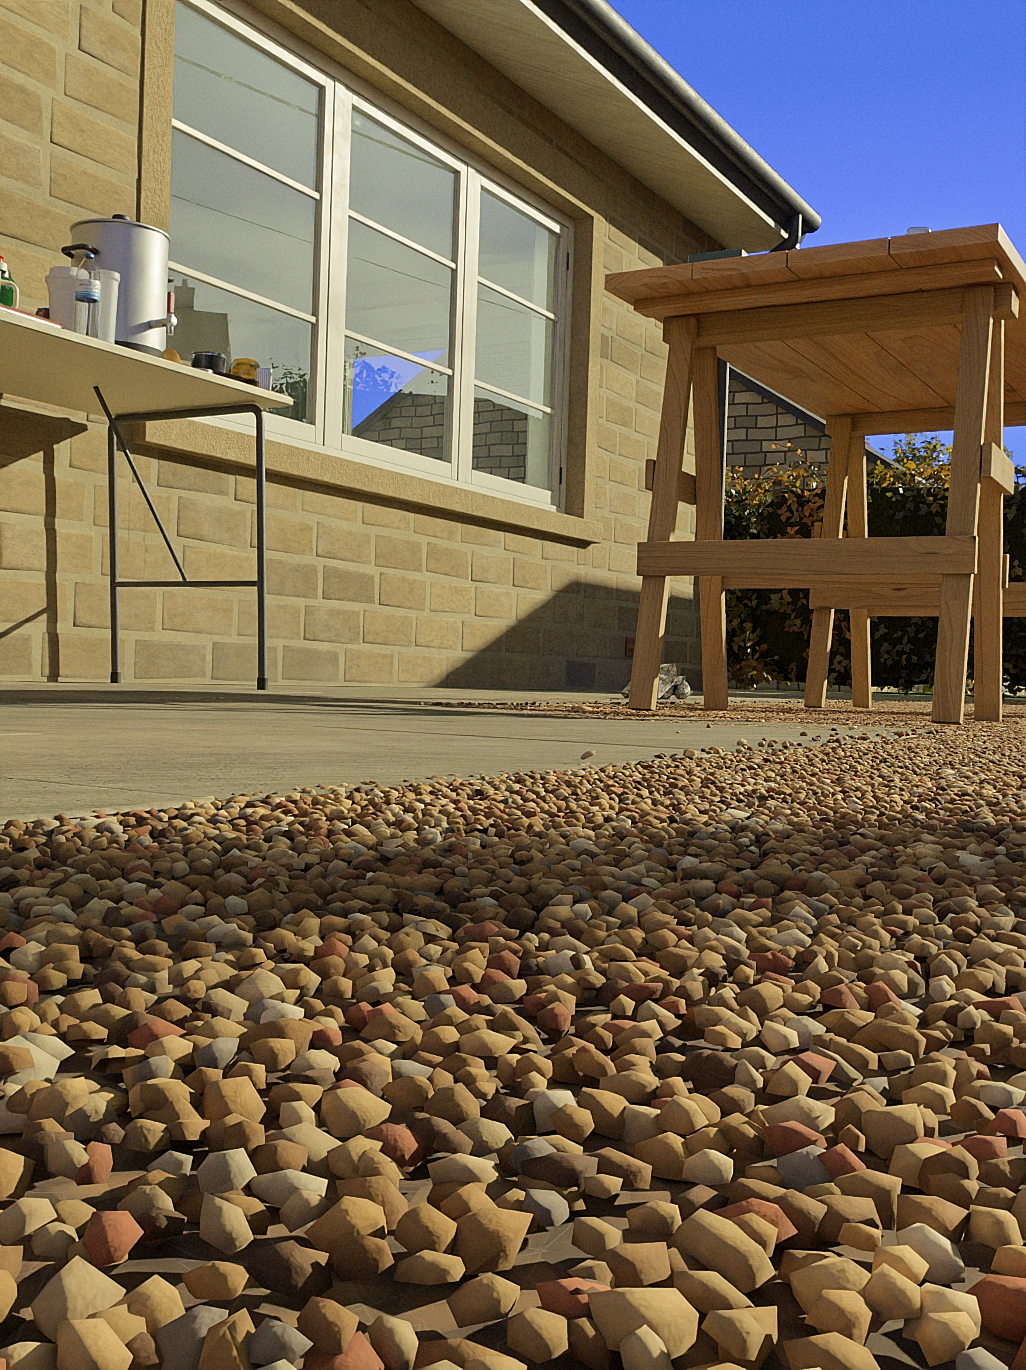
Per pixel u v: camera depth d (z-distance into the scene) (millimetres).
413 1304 139
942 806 689
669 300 2412
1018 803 722
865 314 2376
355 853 450
